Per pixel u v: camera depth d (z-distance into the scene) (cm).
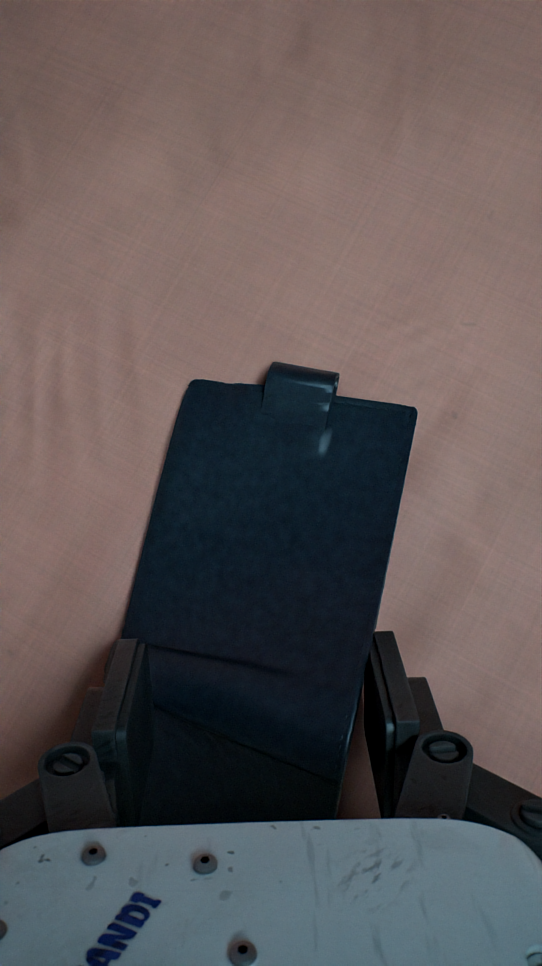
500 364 24.6
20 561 25.4
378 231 26.0
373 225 26.1
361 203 26.3
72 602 24.9
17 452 26.1
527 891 12.3
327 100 27.2
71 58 29.0
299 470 23.8
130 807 17.9
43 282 27.2
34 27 29.5
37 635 24.8
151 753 20.7
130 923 11.6
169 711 21.4
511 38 26.8
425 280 25.5
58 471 25.8
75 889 12.4
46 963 11.1
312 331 25.6
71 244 27.4
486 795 16.0
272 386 24.3
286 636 21.3
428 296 25.4
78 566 25.1
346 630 20.7
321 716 19.1
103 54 28.8
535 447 24.0
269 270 26.2
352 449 23.6
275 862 12.8
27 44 29.4
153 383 26.0
